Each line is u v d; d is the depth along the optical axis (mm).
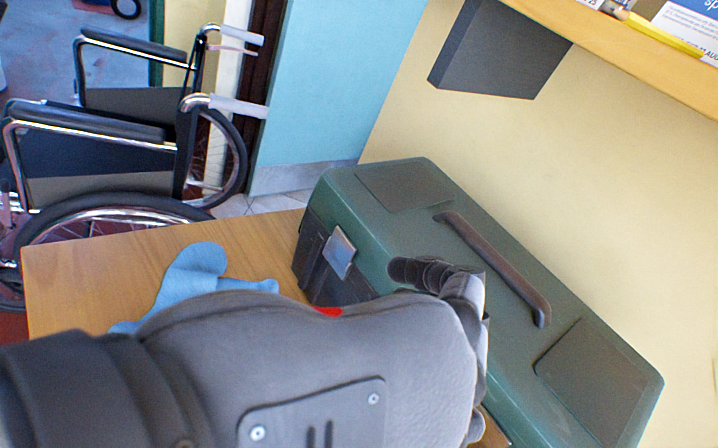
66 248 447
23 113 777
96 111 1256
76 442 57
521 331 363
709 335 435
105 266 449
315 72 1640
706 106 218
